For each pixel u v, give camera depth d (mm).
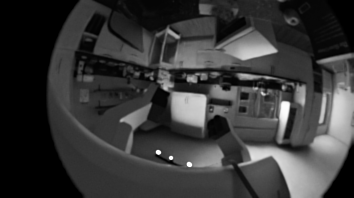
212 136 71
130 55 1193
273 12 198
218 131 68
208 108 2360
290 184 405
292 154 1059
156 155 1277
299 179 373
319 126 1201
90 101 781
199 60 1769
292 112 1576
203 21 1297
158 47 1859
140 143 1516
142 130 2115
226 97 2228
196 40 1775
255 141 2011
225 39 661
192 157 1440
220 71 1645
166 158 1291
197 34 1760
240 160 50
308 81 1089
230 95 2200
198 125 2051
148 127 2060
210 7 228
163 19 353
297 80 1182
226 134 70
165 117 2750
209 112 2259
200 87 2403
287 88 1640
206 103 2089
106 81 1137
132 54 1215
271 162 53
